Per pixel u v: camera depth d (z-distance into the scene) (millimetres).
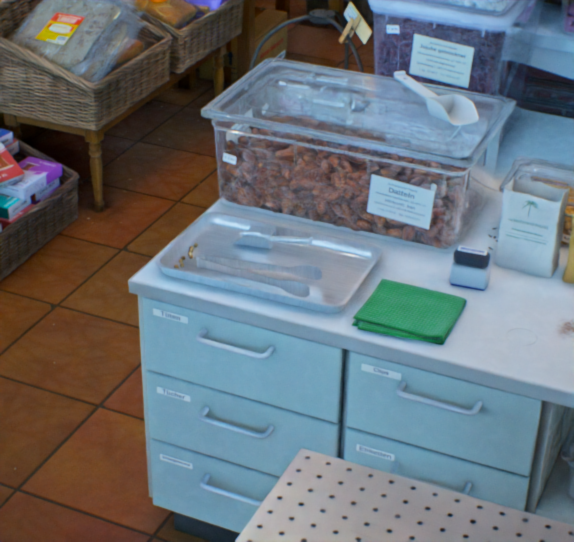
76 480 2657
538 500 2089
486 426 2013
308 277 2183
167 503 2426
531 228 2183
